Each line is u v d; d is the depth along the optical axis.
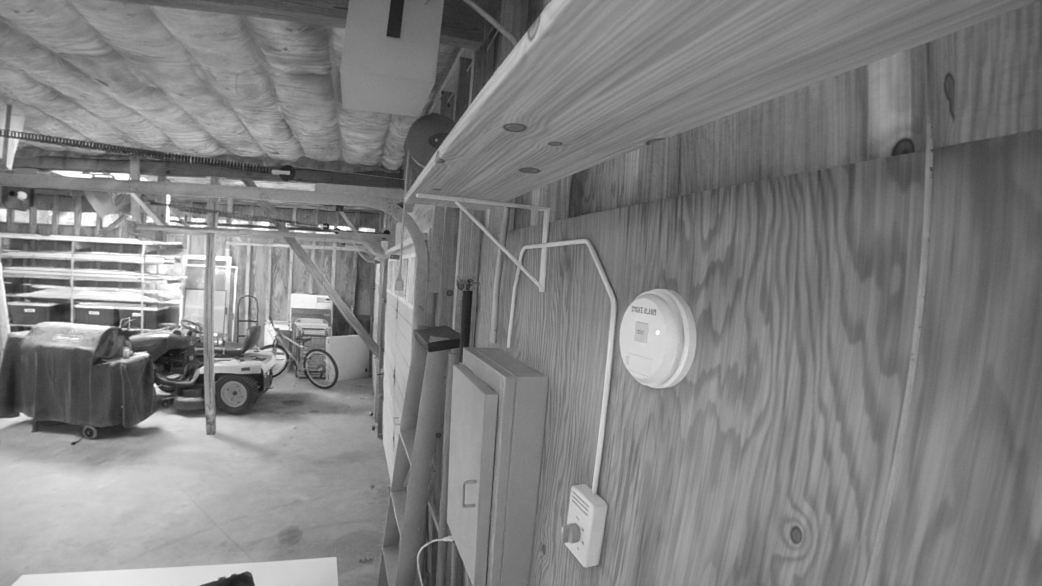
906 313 0.293
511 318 1.131
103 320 6.649
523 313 1.084
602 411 0.705
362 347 7.785
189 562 2.415
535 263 1.026
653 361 0.548
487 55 1.799
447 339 1.611
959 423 0.253
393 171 4.731
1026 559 0.209
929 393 0.273
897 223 0.300
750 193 0.447
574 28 0.247
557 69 0.305
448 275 2.166
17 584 1.079
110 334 4.077
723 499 0.460
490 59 1.804
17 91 2.333
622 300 0.686
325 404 6.058
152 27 1.790
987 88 0.301
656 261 0.608
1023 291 0.223
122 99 2.524
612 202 0.911
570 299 0.854
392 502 1.884
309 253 8.295
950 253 0.264
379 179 4.701
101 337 3.940
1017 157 0.225
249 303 7.706
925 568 0.261
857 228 0.332
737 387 0.457
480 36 1.647
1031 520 0.210
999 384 0.233
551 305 0.935
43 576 1.132
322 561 1.464
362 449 4.630
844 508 0.327
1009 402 0.227
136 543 2.493
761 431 0.421
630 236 0.670
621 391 0.675
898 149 0.307
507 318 1.192
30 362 3.760
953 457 0.254
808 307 0.378
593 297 0.772
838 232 0.349
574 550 0.715
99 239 6.499
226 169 4.274
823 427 0.354
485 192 0.829
